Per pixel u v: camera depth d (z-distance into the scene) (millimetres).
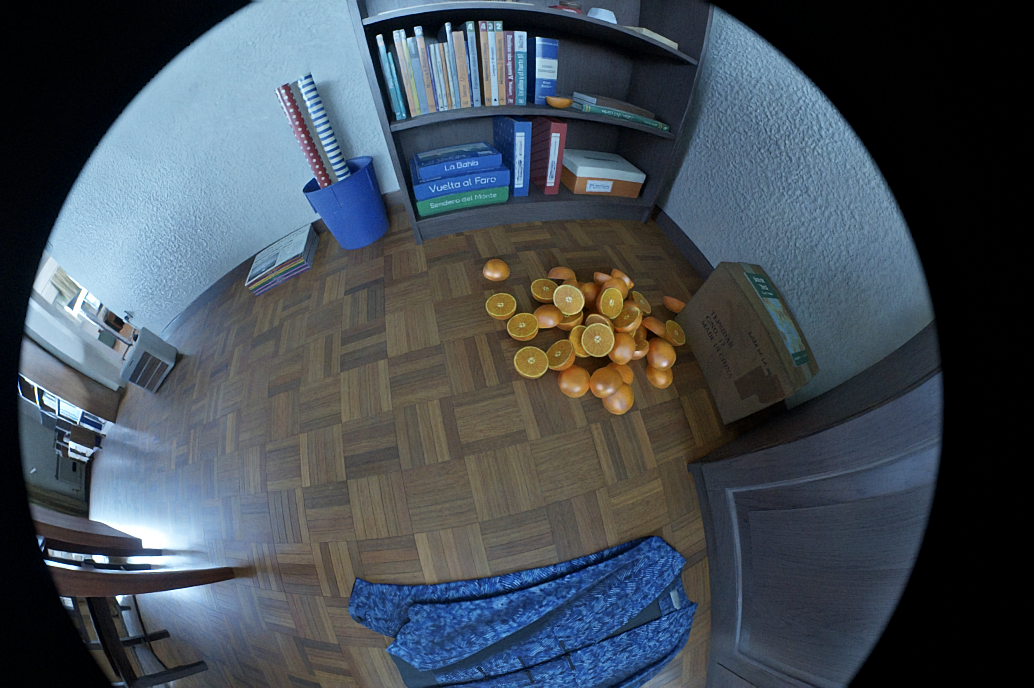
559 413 521
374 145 554
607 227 711
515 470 492
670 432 490
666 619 350
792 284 295
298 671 333
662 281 626
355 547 456
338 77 264
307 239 705
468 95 332
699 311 477
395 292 652
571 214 705
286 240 709
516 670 349
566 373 519
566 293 523
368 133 502
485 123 538
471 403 539
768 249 329
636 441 491
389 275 677
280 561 442
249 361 630
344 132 466
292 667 336
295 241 693
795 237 224
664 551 403
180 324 784
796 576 129
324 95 306
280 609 399
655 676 297
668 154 431
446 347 584
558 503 466
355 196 554
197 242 518
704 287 433
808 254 207
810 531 128
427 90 302
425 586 423
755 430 413
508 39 176
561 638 367
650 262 653
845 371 185
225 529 465
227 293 787
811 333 278
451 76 275
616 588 393
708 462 380
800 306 292
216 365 648
